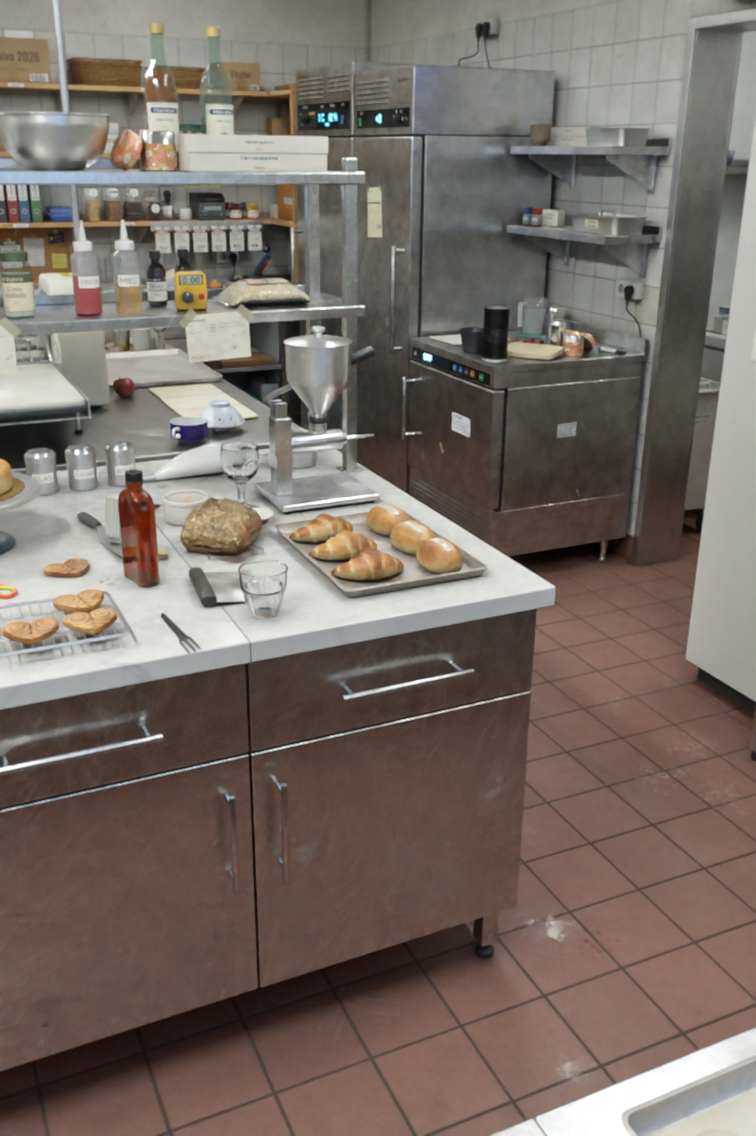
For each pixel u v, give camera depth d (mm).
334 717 1906
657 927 2444
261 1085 2022
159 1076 2040
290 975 2066
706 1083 907
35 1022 1854
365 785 1987
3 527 2269
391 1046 2112
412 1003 2219
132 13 5644
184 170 2336
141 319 2349
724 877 2616
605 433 4365
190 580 1999
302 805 1941
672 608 4159
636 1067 2071
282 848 1907
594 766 3081
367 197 4841
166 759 1789
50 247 5837
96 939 1850
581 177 4574
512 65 4923
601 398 4298
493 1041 2127
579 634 3926
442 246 4598
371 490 2469
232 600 1892
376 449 5154
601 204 4476
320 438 2420
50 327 2275
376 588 1935
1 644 1734
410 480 4885
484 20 5008
